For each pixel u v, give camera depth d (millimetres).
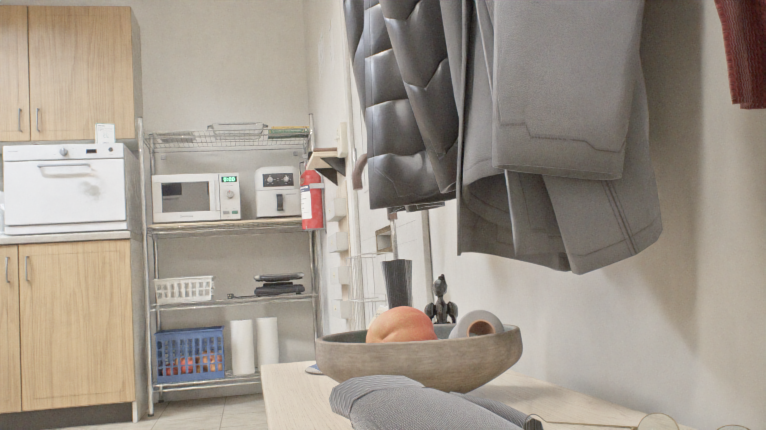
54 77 3673
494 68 619
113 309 3351
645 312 734
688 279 659
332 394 679
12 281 3282
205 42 4159
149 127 4058
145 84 4076
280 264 4125
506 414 582
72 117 3672
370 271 2366
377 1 1079
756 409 578
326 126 3391
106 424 3348
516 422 569
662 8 680
